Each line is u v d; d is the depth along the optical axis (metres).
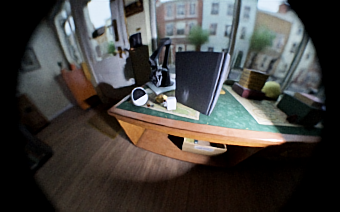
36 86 0.750
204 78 0.300
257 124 0.290
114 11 0.553
